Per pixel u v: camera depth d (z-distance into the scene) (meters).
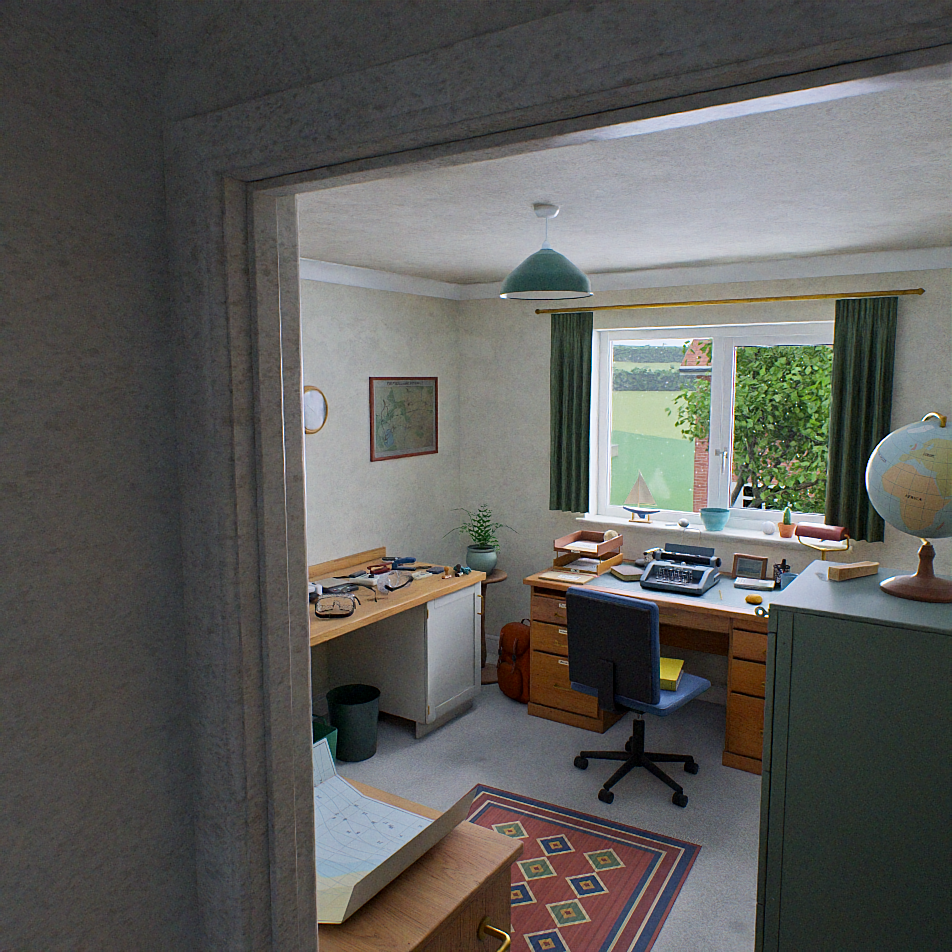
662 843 3.092
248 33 0.802
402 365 4.673
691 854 3.021
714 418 4.451
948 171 2.256
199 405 0.873
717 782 3.564
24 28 0.761
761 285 4.087
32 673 0.806
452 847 1.695
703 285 4.248
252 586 0.908
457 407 5.166
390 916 1.479
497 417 5.035
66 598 0.831
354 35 0.729
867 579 1.845
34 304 0.785
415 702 3.982
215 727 0.914
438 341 4.951
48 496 0.809
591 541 4.564
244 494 0.890
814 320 3.966
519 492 5.001
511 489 5.031
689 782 3.564
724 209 2.763
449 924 1.491
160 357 0.905
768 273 4.042
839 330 3.819
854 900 1.621
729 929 2.616
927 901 1.546
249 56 0.804
